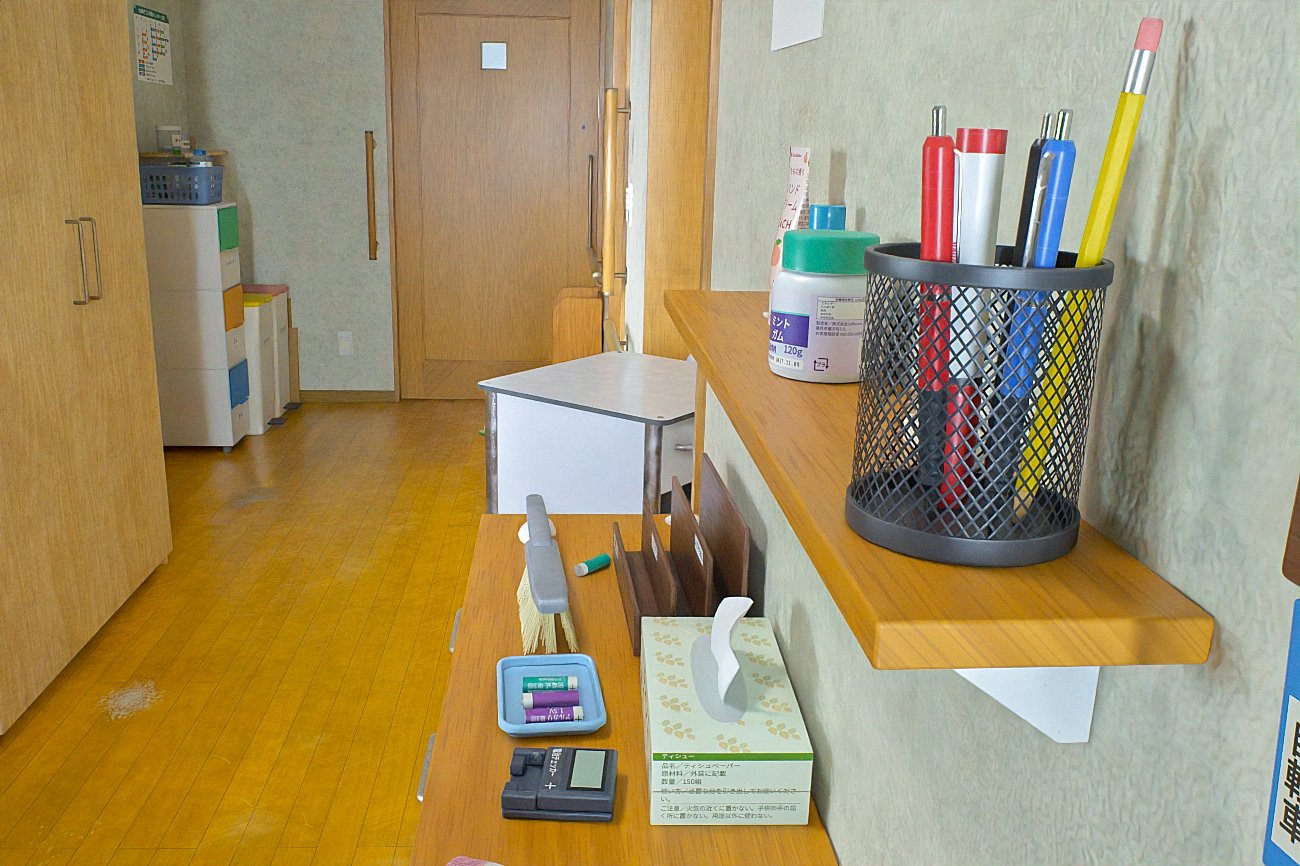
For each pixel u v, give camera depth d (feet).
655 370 7.311
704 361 2.316
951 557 1.184
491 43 17.075
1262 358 1.004
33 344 8.239
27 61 8.057
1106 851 1.285
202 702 8.610
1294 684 0.798
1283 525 0.972
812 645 2.820
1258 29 1.006
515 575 4.094
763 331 2.590
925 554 1.196
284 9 16.531
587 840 2.565
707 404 4.877
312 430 16.438
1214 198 1.079
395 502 13.383
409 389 18.392
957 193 1.245
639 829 2.612
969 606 1.084
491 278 18.022
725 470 4.333
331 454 15.263
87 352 9.210
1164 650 1.075
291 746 8.041
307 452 15.325
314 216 17.381
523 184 17.660
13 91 7.857
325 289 17.698
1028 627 1.056
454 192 17.613
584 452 6.457
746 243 3.868
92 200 9.267
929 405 1.196
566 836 2.578
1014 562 1.181
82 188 9.064
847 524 1.308
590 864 2.480
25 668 8.121
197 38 16.545
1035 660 1.067
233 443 15.118
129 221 10.088
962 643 1.055
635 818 2.654
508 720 3.048
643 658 3.148
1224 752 1.056
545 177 17.656
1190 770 1.114
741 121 3.986
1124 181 1.257
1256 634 1.009
